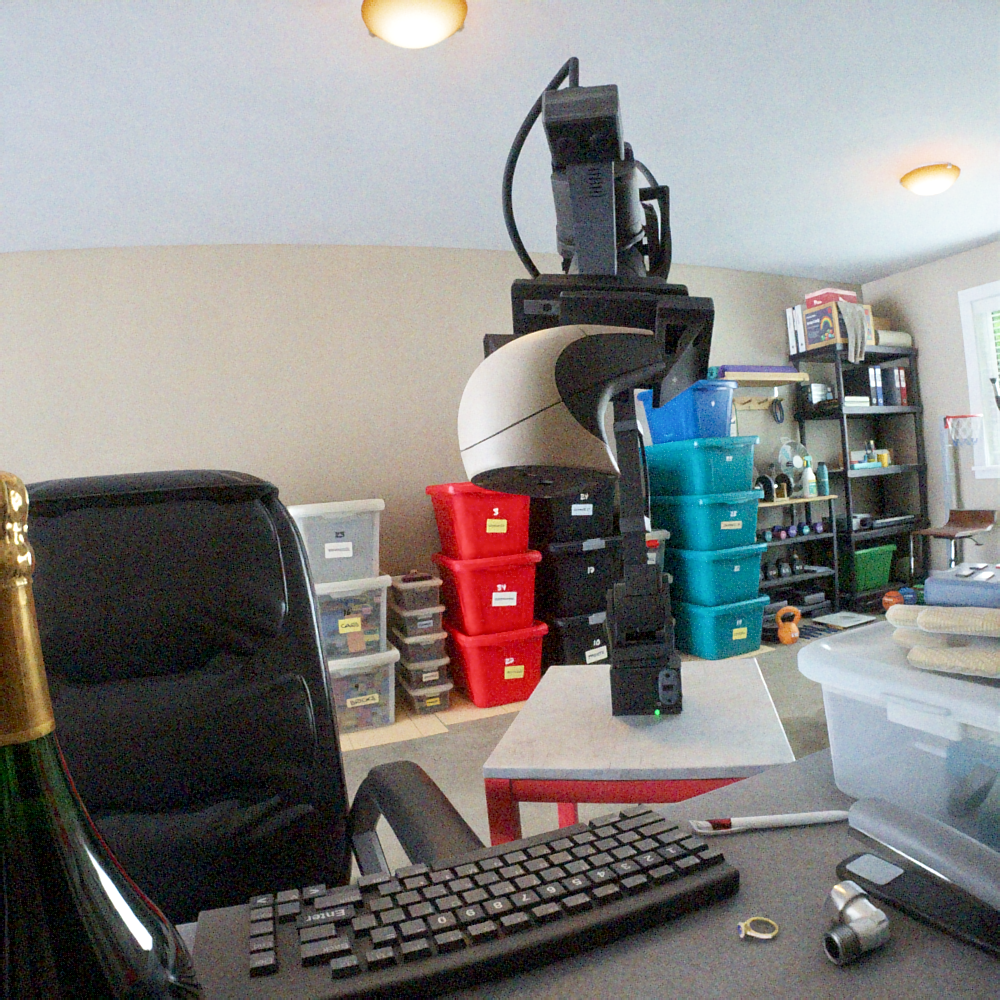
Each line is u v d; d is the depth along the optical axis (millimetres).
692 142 2628
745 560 3572
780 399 4533
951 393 4379
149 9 1494
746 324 4536
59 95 1768
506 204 400
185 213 2819
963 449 4332
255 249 3318
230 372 3277
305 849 822
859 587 4437
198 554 860
